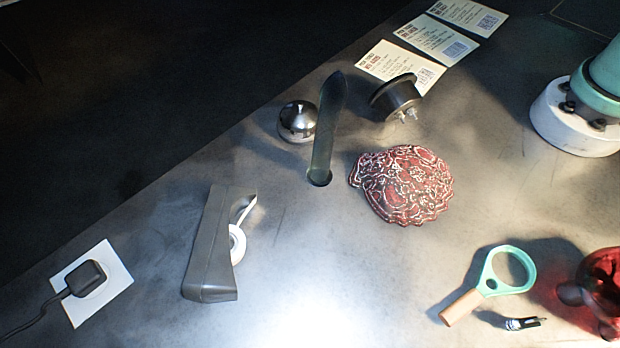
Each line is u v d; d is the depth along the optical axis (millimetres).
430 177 475
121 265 448
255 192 462
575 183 495
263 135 563
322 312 409
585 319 396
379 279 429
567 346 382
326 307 412
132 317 413
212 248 398
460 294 416
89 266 424
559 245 446
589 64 486
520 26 701
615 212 469
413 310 407
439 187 478
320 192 500
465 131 554
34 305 424
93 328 407
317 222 474
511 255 440
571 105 503
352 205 487
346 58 663
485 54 657
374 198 477
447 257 441
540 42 671
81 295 414
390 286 424
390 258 443
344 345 389
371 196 481
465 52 660
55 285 436
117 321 411
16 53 1604
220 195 443
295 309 412
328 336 395
